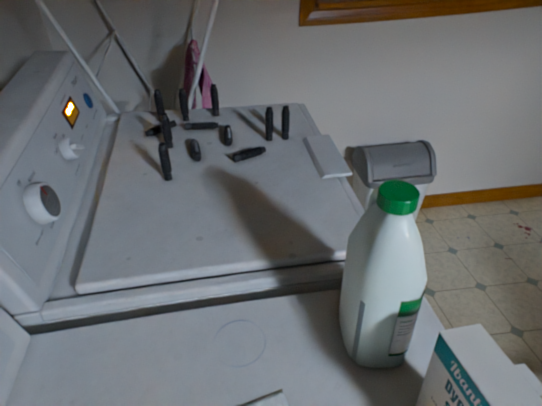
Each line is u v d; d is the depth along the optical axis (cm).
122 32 161.3
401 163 188.6
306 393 54.0
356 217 79.8
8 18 128.4
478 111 208.1
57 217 71.8
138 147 101.0
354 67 184.0
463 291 189.4
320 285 72.0
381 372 56.4
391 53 183.5
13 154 70.1
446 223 226.9
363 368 56.8
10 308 62.9
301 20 167.7
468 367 41.4
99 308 66.0
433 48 185.8
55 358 58.4
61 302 65.9
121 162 95.4
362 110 196.5
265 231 76.4
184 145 102.0
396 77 190.2
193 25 158.6
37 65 99.2
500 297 187.2
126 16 158.6
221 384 55.0
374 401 53.4
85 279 67.3
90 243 73.9
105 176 95.6
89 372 56.7
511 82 202.2
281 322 62.4
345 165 93.4
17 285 61.6
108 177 90.5
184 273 68.7
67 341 60.4
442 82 195.7
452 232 221.0
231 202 83.5
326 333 61.0
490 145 221.1
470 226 225.0
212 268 69.3
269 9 165.0
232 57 172.6
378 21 173.7
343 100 191.9
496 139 219.6
